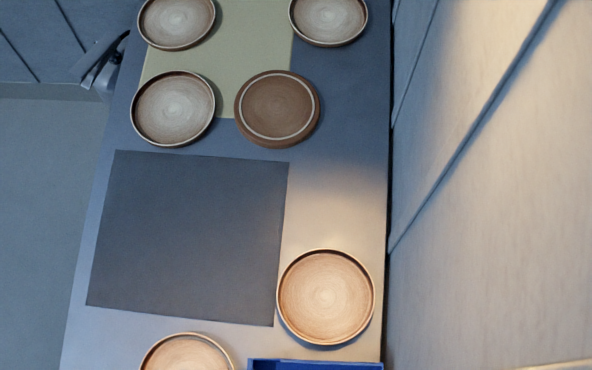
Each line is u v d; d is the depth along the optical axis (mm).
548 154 396
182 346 1076
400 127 1164
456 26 712
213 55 1318
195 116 1252
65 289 2015
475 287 552
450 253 668
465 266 597
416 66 1012
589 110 331
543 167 404
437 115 805
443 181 739
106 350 1077
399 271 1029
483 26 585
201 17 1350
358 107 1268
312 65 1308
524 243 431
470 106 602
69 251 2068
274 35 1338
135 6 1653
